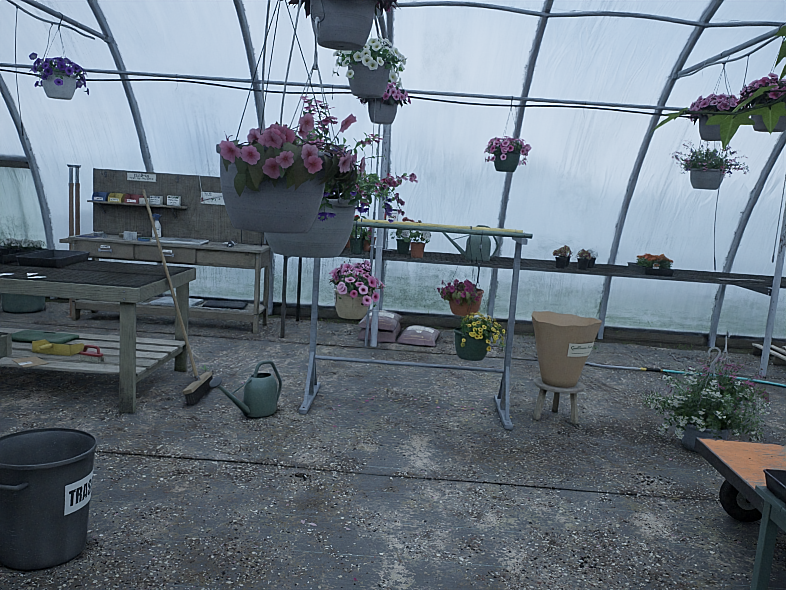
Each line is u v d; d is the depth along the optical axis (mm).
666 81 5996
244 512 3124
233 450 3822
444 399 5026
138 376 4402
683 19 5310
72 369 4308
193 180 7010
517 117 6391
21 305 6906
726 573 2883
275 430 4173
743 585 2800
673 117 726
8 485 2425
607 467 3948
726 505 3346
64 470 2529
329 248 2015
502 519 3227
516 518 3247
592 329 4495
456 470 3757
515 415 4771
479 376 5725
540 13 5327
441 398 5046
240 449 3843
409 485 3528
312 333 4731
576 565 2865
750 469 3082
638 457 4138
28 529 2516
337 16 2410
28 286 4148
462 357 4472
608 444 4325
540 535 3099
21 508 2495
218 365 5517
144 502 3154
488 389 5362
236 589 2537
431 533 3050
